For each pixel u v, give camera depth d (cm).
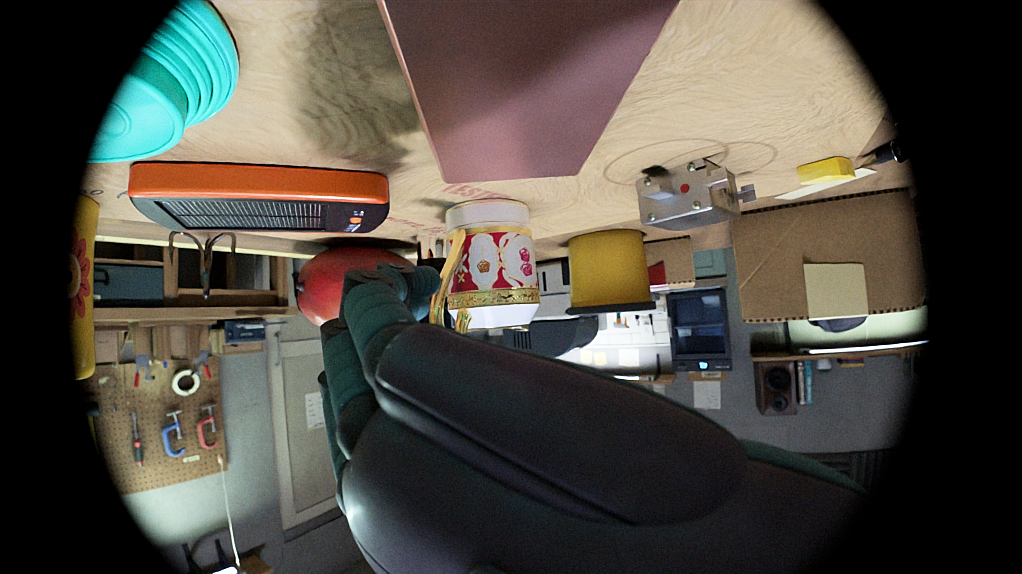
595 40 9.2
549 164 17.4
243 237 29.6
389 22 8.1
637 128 16.4
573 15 8.3
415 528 6.1
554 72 10.5
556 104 12.3
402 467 6.5
